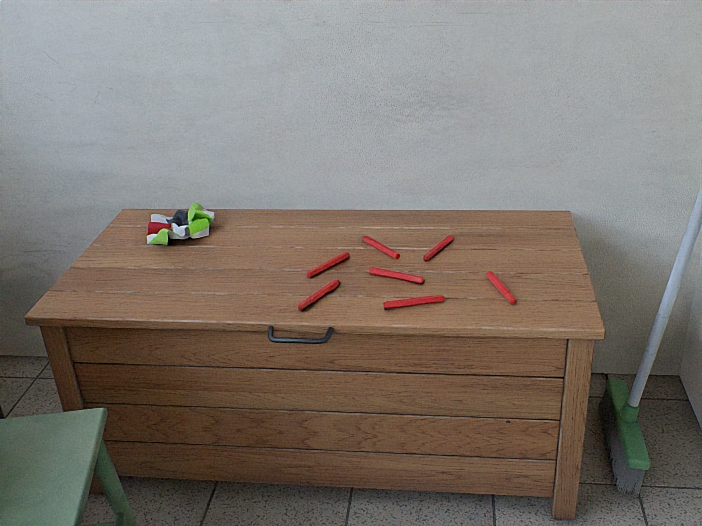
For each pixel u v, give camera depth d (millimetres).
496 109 1726
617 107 1692
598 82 1672
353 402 1520
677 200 1774
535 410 1478
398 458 1573
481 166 1792
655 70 1647
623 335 1955
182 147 1859
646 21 1604
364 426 1545
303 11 1677
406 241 1683
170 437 1620
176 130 1840
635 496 1635
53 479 1160
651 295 1893
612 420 1755
